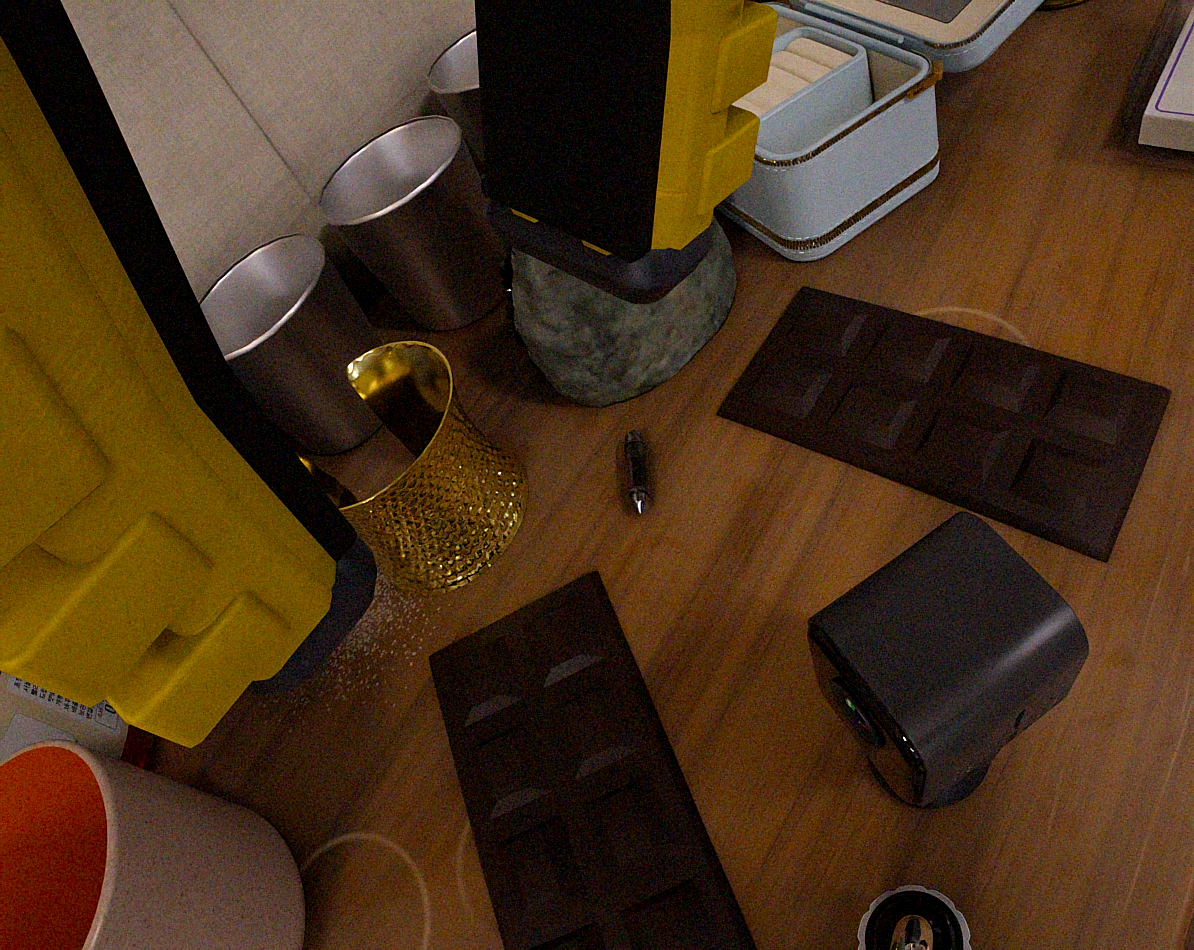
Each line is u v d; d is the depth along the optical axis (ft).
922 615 0.444
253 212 1.096
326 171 1.169
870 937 0.440
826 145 0.860
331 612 0.185
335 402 1.017
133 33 0.884
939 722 0.412
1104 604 0.642
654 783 0.690
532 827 0.705
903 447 0.784
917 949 0.348
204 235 1.048
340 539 0.184
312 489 0.167
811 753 0.669
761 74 0.231
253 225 1.103
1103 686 0.607
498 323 1.129
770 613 0.754
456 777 0.772
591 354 0.896
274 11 1.016
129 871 0.546
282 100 1.073
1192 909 0.506
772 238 0.993
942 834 0.595
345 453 1.095
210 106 0.993
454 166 0.983
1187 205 0.829
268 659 0.169
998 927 0.543
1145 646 0.611
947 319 0.864
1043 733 0.607
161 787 0.650
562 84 0.213
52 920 0.701
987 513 0.723
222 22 0.966
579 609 0.810
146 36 0.898
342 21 1.102
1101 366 0.763
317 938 0.723
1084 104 0.973
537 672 0.791
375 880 0.738
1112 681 0.607
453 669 0.821
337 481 0.894
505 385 1.053
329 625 0.185
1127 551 0.658
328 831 0.785
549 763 0.734
